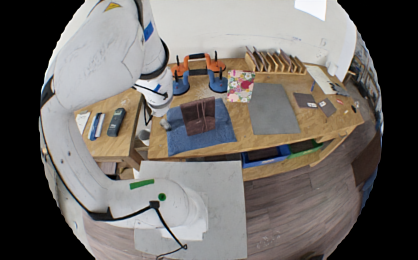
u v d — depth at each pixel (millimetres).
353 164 1150
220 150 520
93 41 58
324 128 561
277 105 635
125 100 649
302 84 739
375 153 636
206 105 449
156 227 159
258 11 620
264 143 531
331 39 694
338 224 791
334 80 807
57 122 83
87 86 74
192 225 306
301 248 787
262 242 914
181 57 829
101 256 601
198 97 669
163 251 308
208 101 439
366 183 749
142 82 292
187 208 192
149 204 147
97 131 528
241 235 343
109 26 61
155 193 164
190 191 358
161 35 690
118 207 148
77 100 79
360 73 1925
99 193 148
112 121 542
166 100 355
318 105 639
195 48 794
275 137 544
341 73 973
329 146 983
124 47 76
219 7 602
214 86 681
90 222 885
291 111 615
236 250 315
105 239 812
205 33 723
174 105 645
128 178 1046
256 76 761
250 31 728
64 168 96
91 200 130
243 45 804
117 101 649
